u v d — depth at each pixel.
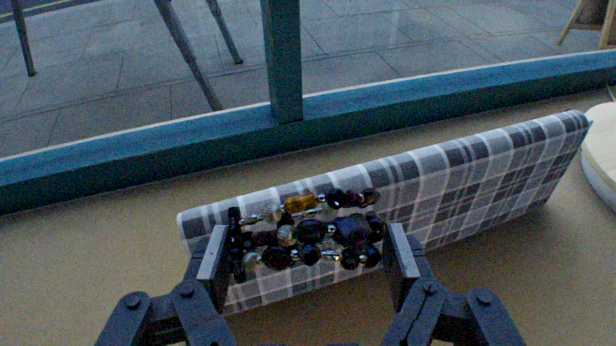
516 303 0.482
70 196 0.644
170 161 0.661
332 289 0.512
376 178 0.395
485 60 2.076
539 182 0.518
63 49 2.390
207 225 0.357
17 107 1.852
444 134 0.761
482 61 2.066
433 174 0.411
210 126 0.685
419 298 0.123
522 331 0.452
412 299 0.122
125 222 0.608
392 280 0.151
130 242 0.577
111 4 3.056
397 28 2.422
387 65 2.031
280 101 0.652
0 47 2.540
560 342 0.435
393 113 0.743
